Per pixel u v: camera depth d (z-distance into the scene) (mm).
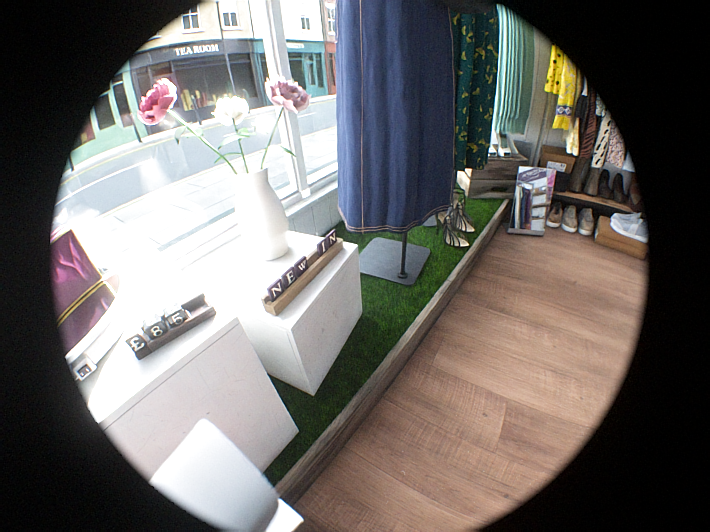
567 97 1058
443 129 754
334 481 649
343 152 778
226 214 1273
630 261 1255
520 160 1484
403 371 908
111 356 315
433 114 703
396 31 547
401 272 1069
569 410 717
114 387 276
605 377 774
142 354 310
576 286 1156
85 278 343
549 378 819
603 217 1454
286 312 570
